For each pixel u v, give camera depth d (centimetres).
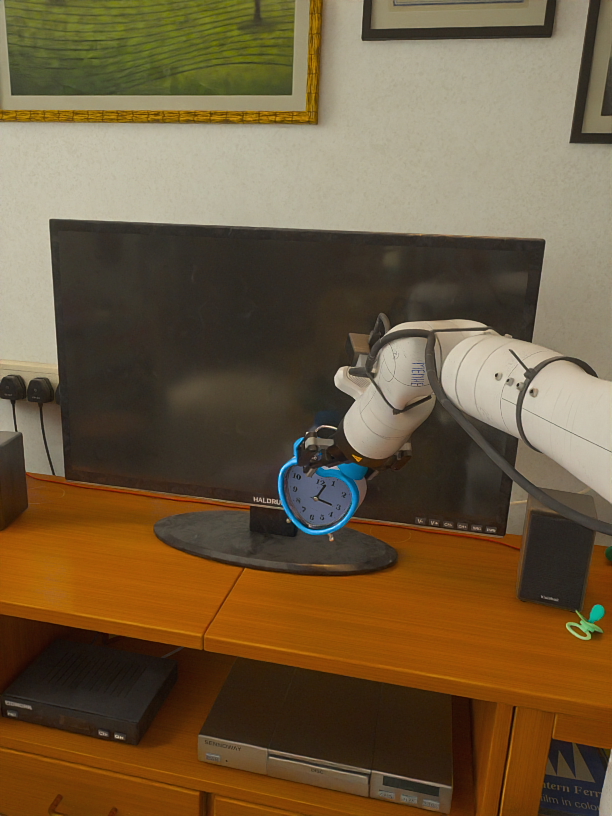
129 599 86.4
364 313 89.1
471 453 90.9
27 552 97.7
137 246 93.7
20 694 95.9
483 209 106.2
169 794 89.1
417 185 107.5
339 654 76.9
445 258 85.0
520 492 117.0
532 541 86.2
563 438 36.9
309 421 94.9
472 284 85.1
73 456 105.3
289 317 91.5
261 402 95.8
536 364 41.7
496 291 84.7
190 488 102.1
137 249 93.8
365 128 106.9
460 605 88.4
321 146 109.2
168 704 101.5
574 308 107.1
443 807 83.1
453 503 93.3
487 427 89.5
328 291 89.4
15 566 93.5
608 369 108.4
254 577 93.4
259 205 113.9
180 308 94.7
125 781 90.2
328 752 86.9
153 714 97.0
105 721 92.2
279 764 86.7
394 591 91.3
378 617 84.8
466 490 92.4
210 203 115.7
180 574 93.3
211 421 98.3
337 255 87.9
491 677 73.9
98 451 104.0
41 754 93.0
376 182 108.7
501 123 102.4
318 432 95.0
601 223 103.0
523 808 77.4
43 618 84.1
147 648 114.9
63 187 120.9
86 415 102.8
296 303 90.8
